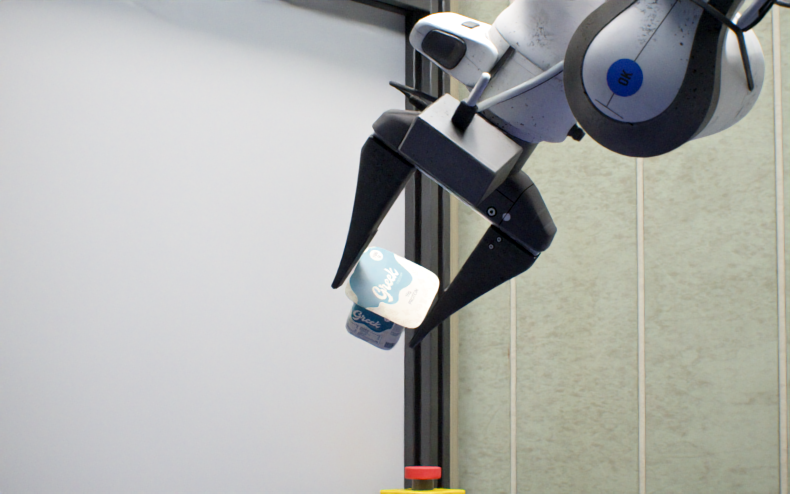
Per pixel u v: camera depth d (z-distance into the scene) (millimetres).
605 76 1044
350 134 1949
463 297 1248
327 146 1916
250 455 1790
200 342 1741
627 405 2282
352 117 1954
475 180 1120
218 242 1769
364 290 1269
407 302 1274
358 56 1968
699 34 1030
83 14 1638
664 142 1054
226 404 1766
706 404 2215
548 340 2362
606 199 2325
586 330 2328
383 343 1292
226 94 1791
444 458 1991
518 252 1223
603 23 1052
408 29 2036
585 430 2317
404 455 1993
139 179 1685
